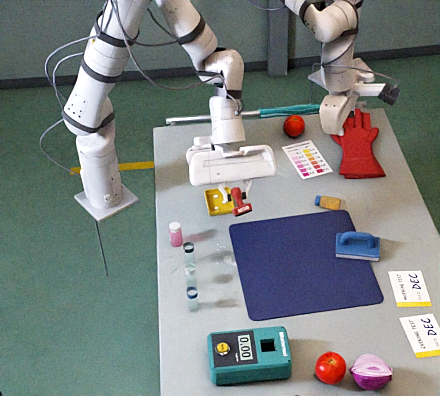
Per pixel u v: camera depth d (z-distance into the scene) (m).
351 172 1.945
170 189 1.950
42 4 3.592
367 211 1.861
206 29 1.537
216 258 1.759
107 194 1.853
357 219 1.841
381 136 2.085
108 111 1.723
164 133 2.133
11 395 2.524
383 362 1.468
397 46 3.937
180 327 1.612
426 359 1.533
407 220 1.833
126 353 2.626
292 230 1.815
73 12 3.632
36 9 3.607
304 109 2.209
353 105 1.850
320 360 1.476
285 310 1.632
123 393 2.508
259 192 1.929
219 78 1.615
